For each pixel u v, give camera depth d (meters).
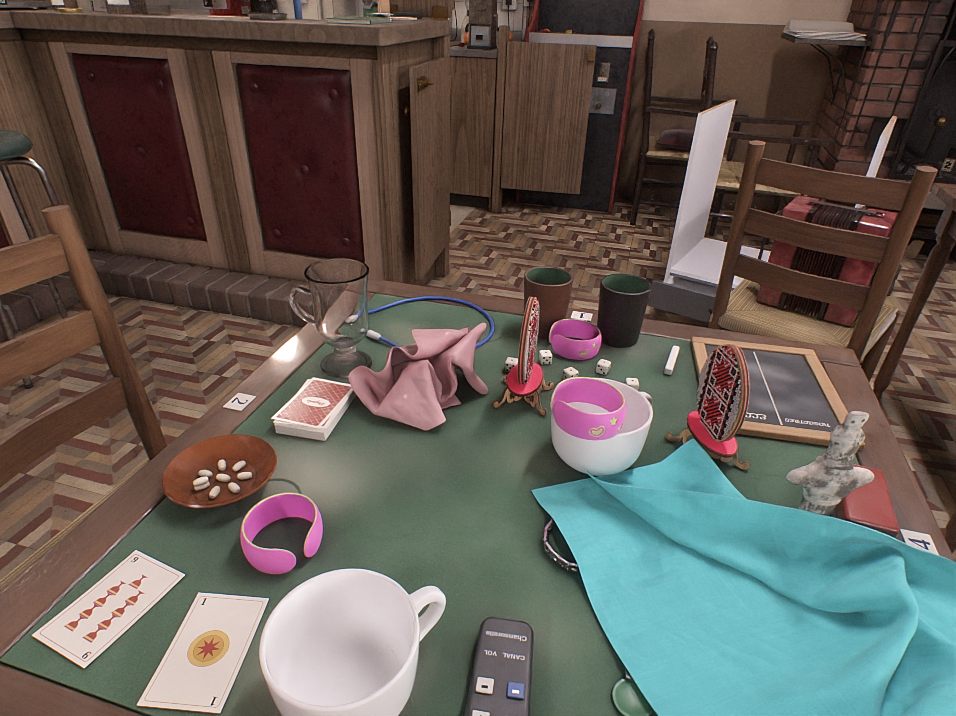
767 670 0.463
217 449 0.649
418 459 0.665
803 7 3.322
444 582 0.528
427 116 2.276
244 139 2.316
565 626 0.494
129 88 2.340
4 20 2.192
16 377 0.859
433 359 0.789
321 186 2.317
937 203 2.864
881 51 2.730
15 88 2.371
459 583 0.528
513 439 0.699
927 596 0.524
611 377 0.817
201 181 2.463
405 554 0.553
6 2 2.220
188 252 2.668
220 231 2.561
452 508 0.604
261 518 0.572
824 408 0.752
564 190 3.604
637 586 0.524
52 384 2.070
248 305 2.485
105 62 2.319
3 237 2.437
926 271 1.787
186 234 2.625
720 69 3.576
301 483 0.629
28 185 2.486
